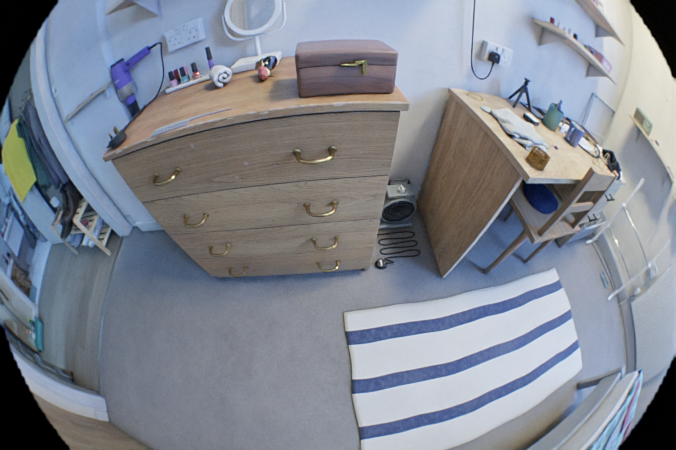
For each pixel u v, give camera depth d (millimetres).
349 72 384
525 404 612
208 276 1078
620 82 475
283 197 615
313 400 750
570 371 635
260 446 591
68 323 672
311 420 693
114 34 337
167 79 618
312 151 505
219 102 438
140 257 1116
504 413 615
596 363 584
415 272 1108
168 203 567
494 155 622
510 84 770
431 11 551
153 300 959
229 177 531
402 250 1185
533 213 769
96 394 434
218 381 761
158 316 909
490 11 505
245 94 452
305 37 625
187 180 514
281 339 910
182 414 615
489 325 909
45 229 861
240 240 761
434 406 708
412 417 687
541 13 424
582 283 964
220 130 423
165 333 860
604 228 996
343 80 397
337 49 352
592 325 765
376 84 410
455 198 912
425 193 1229
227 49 603
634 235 699
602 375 392
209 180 528
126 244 1167
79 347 608
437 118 942
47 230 891
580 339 740
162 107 482
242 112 393
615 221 939
